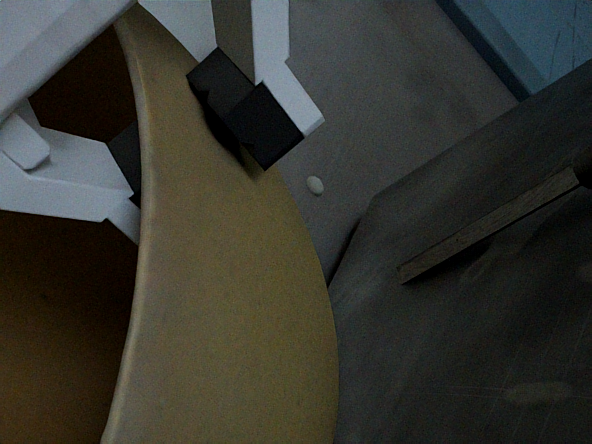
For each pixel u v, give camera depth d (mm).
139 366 133
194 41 575
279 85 156
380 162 659
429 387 362
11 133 138
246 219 164
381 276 490
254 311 160
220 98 158
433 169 559
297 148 600
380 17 751
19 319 295
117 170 160
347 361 440
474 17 844
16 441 287
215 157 161
